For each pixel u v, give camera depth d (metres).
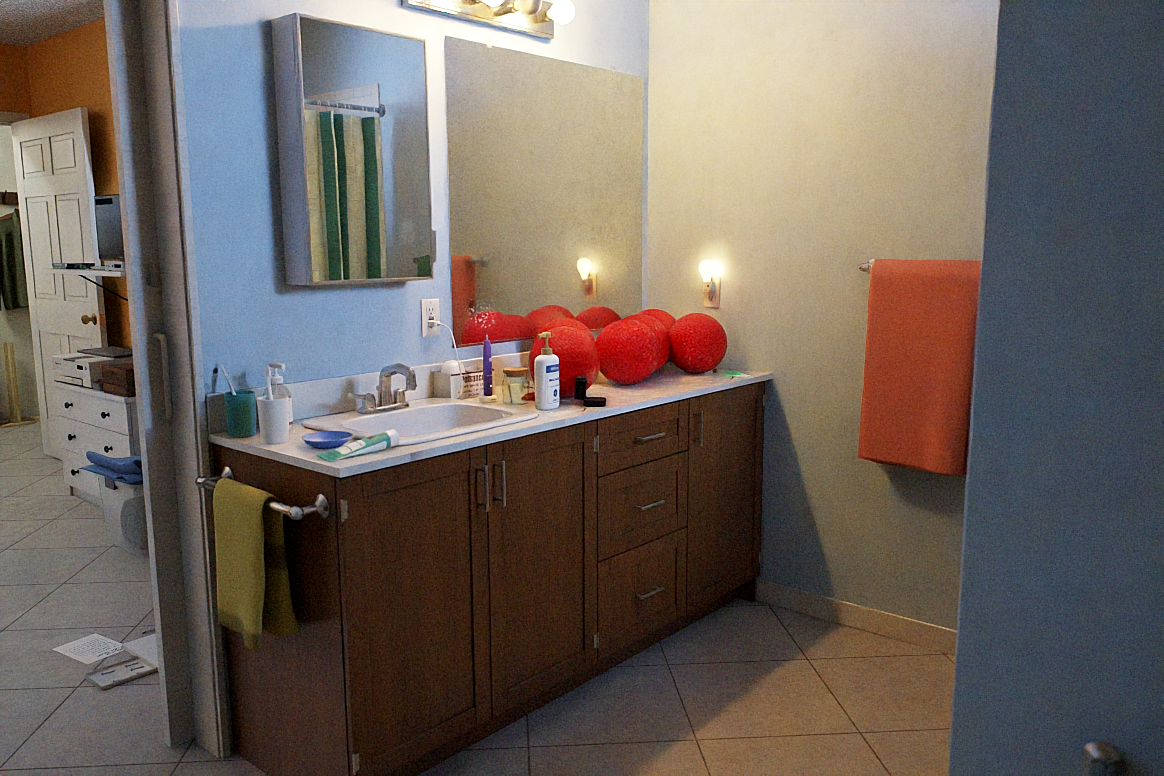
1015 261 1.202
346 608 2.025
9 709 2.687
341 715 2.088
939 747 2.461
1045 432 1.204
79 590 3.606
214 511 2.149
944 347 2.801
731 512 3.248
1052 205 1.165
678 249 3.513
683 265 3.507
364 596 2.058
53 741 2.513
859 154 3.009
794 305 3.227
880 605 3.158
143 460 2.343
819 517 3.267
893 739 2.502
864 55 2.958
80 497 4.897
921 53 2.843
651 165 3.545
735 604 3.434
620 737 2.519
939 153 2.845
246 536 2.065
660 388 2.980
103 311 5.123
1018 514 1.239
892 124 2.928
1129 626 1.168
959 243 2.840
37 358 5.777
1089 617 1.198
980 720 1.308
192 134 2.207
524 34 2.994
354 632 2.047
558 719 2.615
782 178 3.197
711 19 3.299
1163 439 1.119
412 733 2.217
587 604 2.670
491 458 2.314
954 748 1.337
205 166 2.239
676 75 3.422
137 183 2.242
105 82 4.979
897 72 2.897
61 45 5.279
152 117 2.225
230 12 2.247
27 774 2.358
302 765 2.230
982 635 1.291
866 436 3.003
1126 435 1.144
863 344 3.081
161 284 2.302
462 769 2.370
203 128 2.226
